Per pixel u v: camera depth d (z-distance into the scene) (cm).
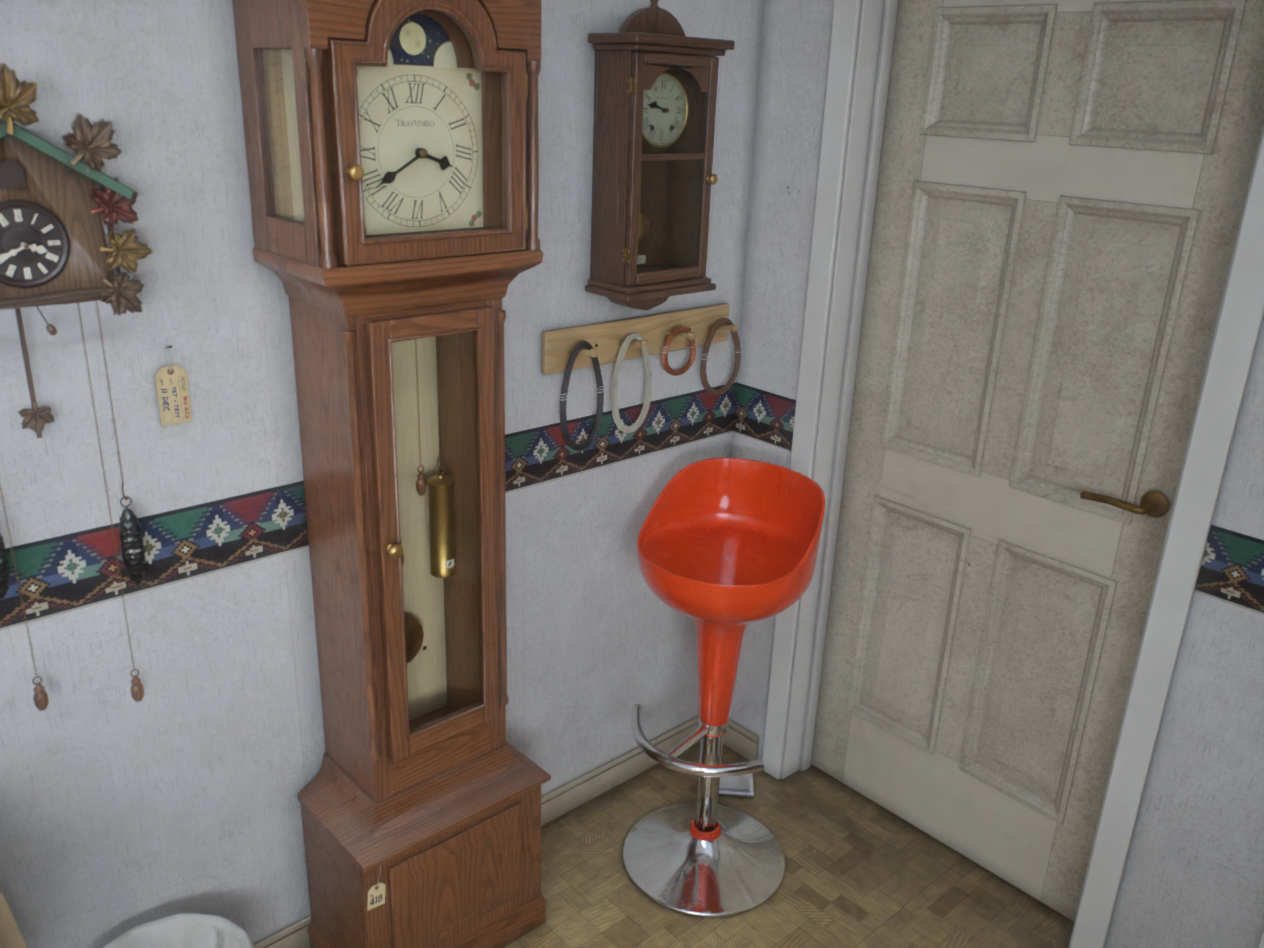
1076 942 217.4
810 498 220.2
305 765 202.8
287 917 210.5
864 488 247.9
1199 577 184.2
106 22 144.2
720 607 202.9
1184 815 195.5
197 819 190.0
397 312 163.8
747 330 251.1
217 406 170.5
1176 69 179.3
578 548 236.7
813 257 230.3
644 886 235.3
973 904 235.3
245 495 178.2
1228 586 180.8
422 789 195.8
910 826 259.6
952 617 236.4
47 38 140.1
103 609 167.3
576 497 231.7
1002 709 232.8
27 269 134.2
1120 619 207.4
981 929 228.3
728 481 232.7
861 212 228.0
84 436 157.8
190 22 151.4
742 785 269.8
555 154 201.5
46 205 134.1
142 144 151.7
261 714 192.8
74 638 165.5
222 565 179.1
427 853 195.8
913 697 250.7
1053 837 229.6
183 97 153.6
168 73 151.4
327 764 202.5
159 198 155.4
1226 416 174.0
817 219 227.3
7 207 130.7
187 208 158.5
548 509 227.0
